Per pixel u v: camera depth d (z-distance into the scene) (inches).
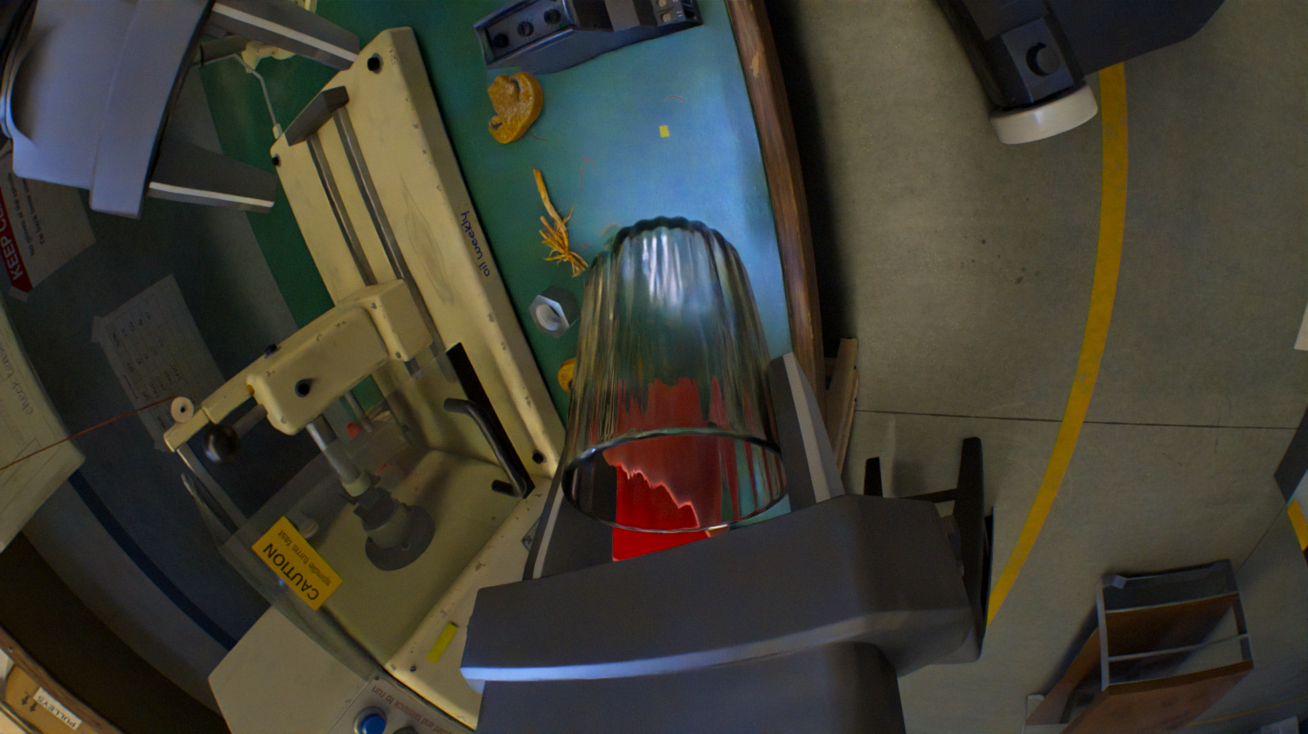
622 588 3.33
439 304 13.76
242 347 21.51
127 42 2.15
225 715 8.52
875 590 2.33
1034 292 29.43
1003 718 65.44
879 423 43.88
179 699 13.38
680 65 7.82
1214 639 28.66
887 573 2.42
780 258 9.35
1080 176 22.71
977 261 30.90
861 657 2.27
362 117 10.70
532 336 14.26
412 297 13.47
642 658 2.81
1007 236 28.50
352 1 9.57
